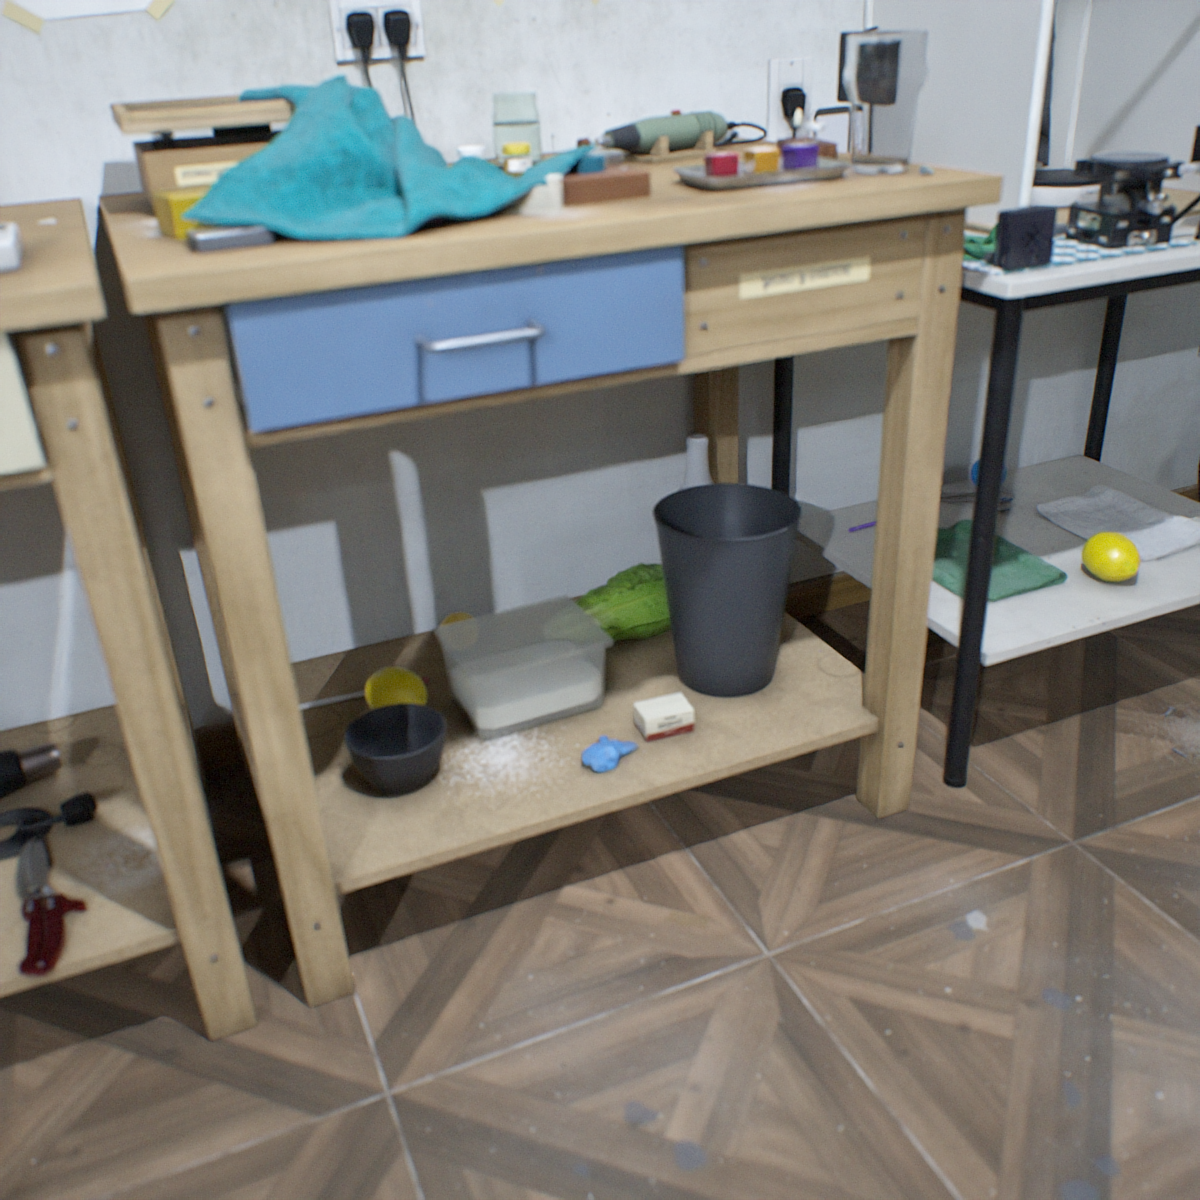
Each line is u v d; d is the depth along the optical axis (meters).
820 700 1.627
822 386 2.000
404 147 1.187
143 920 1.288
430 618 1.883
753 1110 1.219
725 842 1.610
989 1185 1.130
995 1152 1.162
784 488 1.977
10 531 1.572
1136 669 1.963
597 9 1.596
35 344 0.967
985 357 2.116
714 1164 1.165
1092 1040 1.280
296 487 1.705
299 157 1.140
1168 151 1.786
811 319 1.256
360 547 1.784
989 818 1.630
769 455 2.016
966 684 1.613
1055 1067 1.250
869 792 1.643
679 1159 1.172
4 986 1.217
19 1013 1.388
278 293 1.000
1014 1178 1.136
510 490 1.845
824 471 2.077
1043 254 1.364
